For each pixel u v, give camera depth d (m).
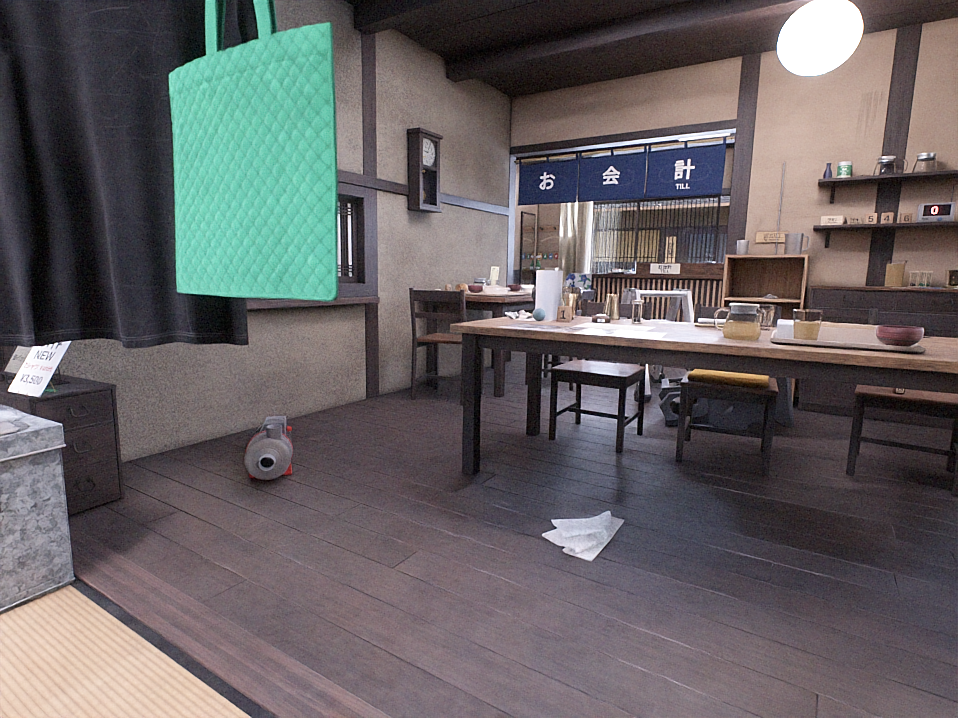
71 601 1.393
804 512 2.001
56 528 1.424
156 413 2.492
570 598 1.444
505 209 4.961
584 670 1.181
